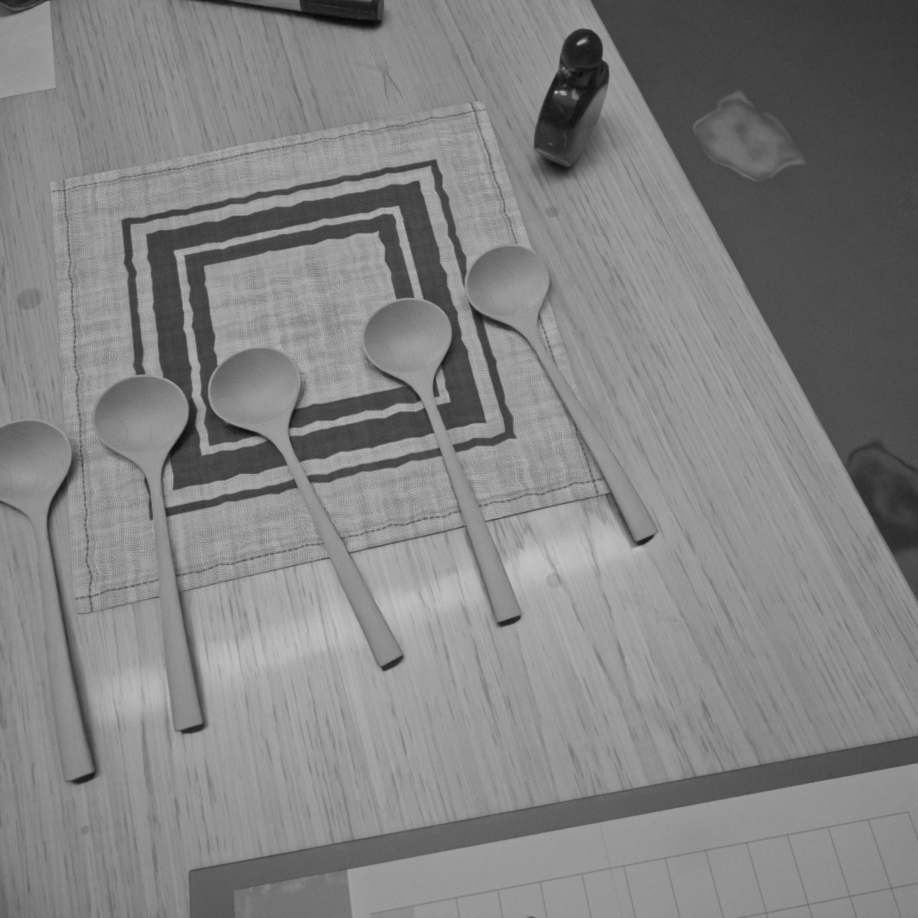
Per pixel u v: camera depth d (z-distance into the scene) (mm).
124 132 464
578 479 378
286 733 338
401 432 388
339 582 362
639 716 339
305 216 438
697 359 404
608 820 321
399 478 379
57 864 319
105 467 383
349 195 443
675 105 1589
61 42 492
